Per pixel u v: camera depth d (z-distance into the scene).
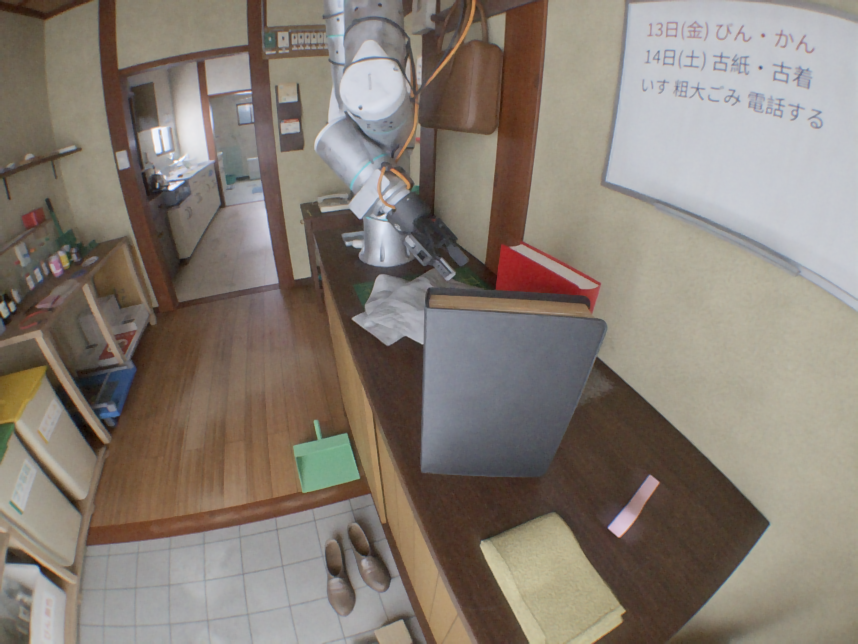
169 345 2.021
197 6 1.404
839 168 0.181
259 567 1.001
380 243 0.881
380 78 0.442
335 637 0.834
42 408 0.894
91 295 1.403
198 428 1.489
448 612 0.514
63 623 0.572
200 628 0.778
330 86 2.029
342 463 1.400
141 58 1.432
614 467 0.405
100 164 1.651
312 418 1.603
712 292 0.374
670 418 0.465
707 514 0.329
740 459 0.351
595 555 0.310
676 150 0.364
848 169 0.171
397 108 0.478
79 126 1.452
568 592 0.275
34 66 0.989
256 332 2.177
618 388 0.530
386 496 0.951
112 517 1.026
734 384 0.358
